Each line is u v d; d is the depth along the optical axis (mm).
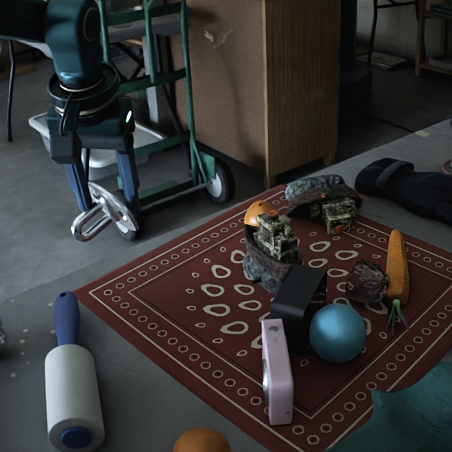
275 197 905
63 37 471
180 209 2405
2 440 504
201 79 2642
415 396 507
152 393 562
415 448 463
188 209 2402
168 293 704
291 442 501
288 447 496
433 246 765
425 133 1112
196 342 626
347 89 3016
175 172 2715
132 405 548
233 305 679
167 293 704
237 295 695
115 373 587
